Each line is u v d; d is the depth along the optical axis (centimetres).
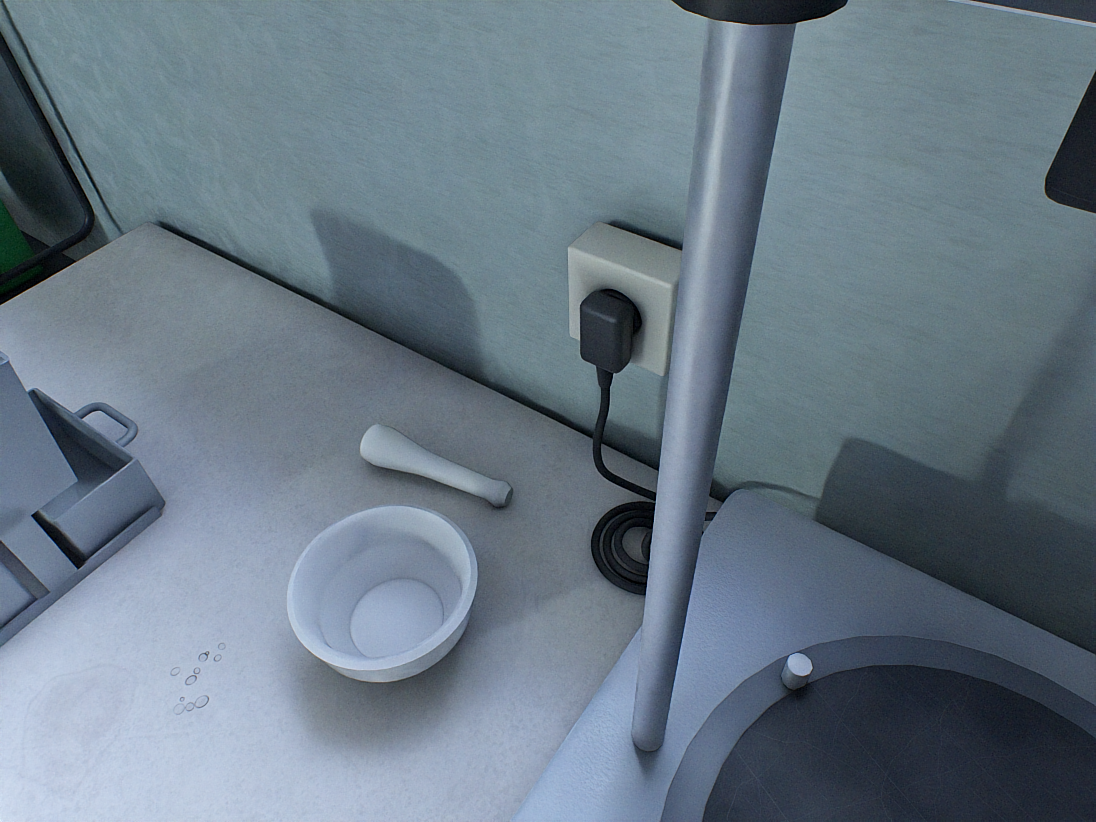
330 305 87.0
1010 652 41.0
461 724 54.5
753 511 47.5
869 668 38.5
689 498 23.4
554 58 49.8
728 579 44.4
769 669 38.9
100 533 63.6
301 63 64.3
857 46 39.1
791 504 63.2
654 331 52.9
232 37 67.4
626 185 52.8
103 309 86.7
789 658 37.6
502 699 55.6
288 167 74.8
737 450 62.9
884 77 39.2
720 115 14.9
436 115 59.1
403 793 51.6
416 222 68.7
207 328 84.0
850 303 48.5
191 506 68.0
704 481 23.0
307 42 62.3
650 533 61.0
